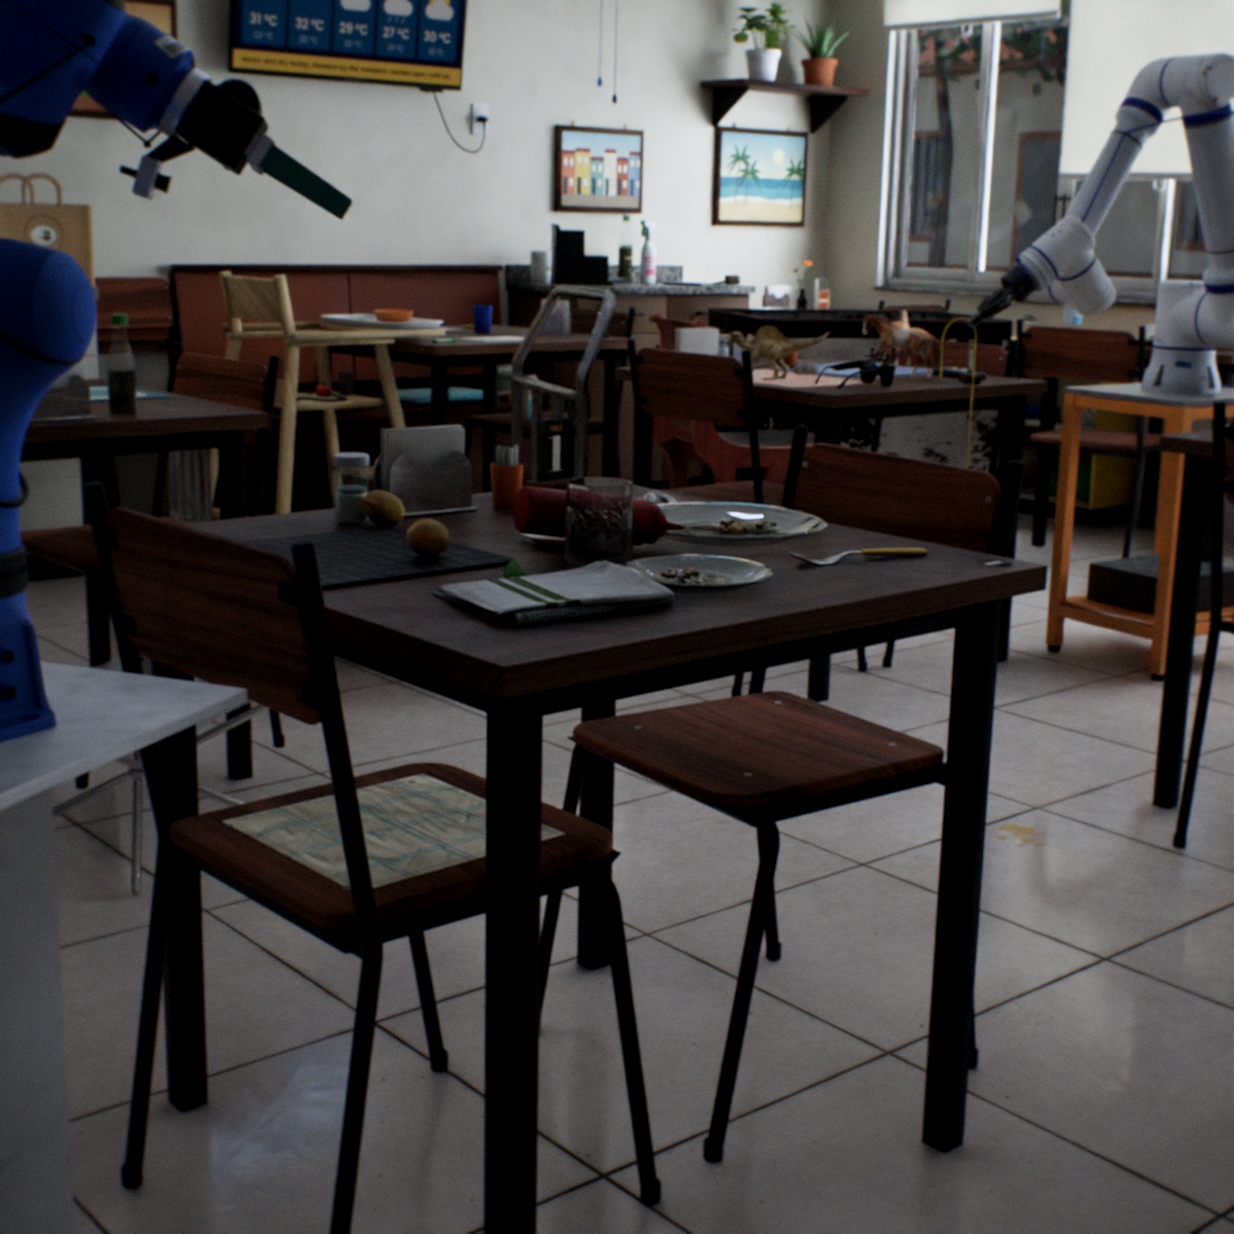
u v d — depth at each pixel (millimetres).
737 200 7624
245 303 5272
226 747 3750
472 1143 2172
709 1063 2393
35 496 5237
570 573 1844
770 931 2719
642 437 4446
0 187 5570
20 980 1469
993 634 2045
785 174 7785
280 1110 2241
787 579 1916
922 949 2788
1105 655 4750
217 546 1686
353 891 1678
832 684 4382
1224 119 4151
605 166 7117
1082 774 3705
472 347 5312
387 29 6256
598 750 2310
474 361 5381
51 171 5667
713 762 2234
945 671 4537
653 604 1757
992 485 2255
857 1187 2093
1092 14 6781
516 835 1607
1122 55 6703
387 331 5302
